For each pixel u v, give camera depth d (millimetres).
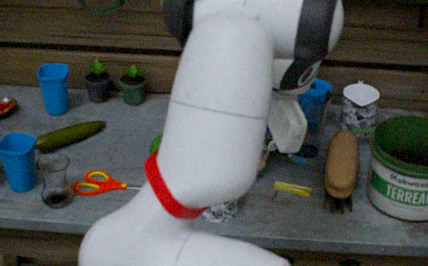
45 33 1785
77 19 1760
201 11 914
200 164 847
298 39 915
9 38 1799
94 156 1635
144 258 869
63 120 1746
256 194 1542
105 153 1646
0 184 1546
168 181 862
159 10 1827
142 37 1772
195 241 882
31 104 1798
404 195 1445
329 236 1442
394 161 1421
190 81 854
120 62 1811
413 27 1723
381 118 1785
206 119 844
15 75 1851
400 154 1563
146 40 1776
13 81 1860
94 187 1547
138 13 1743
